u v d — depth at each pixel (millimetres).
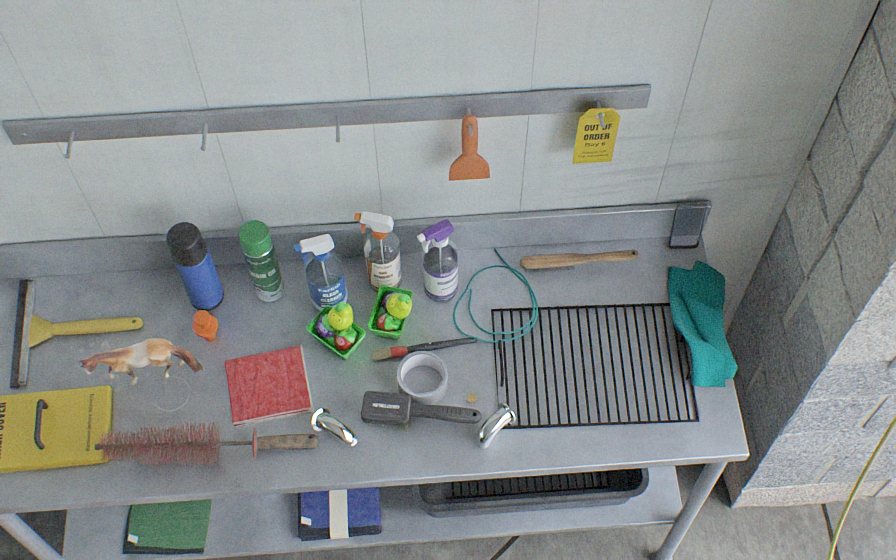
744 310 2926
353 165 2299
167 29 1919
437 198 2427
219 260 2538
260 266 2376
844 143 2195
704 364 2411
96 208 2362
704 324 2469
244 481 2299
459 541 3130
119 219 2404
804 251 2448
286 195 2374
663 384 2400
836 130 2223
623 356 2447
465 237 2534
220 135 2182
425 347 2436
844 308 2236
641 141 2304
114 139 2166
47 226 2405
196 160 2244
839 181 2220
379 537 2810
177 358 2439
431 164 2317
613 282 2541
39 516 3160
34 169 2228
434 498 2857
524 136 2258
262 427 2359
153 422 2364
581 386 2411
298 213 2437
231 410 2373
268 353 2432
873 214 2082
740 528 3153
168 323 2482
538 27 1987
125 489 2290
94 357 2270
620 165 2373
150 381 2411
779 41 2066
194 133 2144
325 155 2262
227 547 2795
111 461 2320
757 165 2412
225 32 1935
